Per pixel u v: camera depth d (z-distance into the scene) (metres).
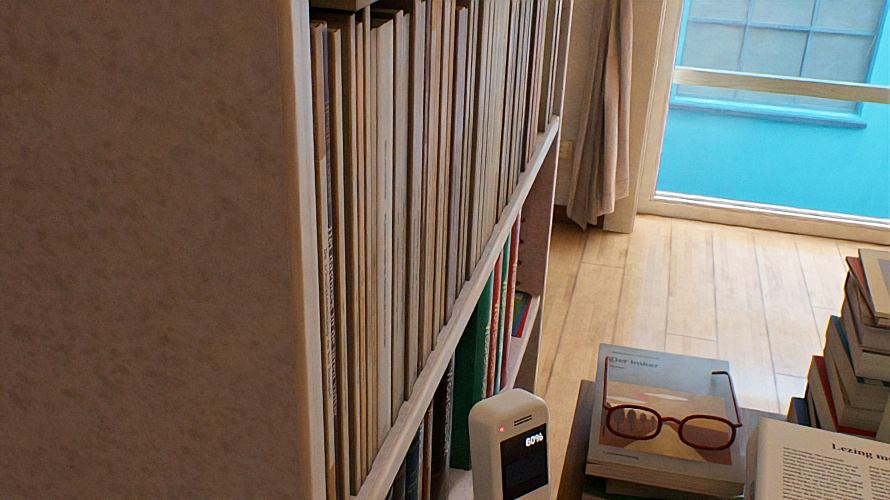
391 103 0.408
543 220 1.127
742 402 2.310
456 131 0.545
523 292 1.166
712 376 0.984
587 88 2.993
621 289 2.863
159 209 0.302
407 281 0.484
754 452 0.635
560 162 3.240
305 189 0.291
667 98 3.236
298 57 0.270
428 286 0.532
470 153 0.609
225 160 0.287
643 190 3.407
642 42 2.960
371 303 0.423
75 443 0.364
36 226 0.319
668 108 3.267
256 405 0.329
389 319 0.459
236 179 0.289
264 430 0.334
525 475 0.534
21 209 0.318
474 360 0.791
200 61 0.273
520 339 1.069
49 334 0.341
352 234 0.379
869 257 0.929
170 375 0.334
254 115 0.277
